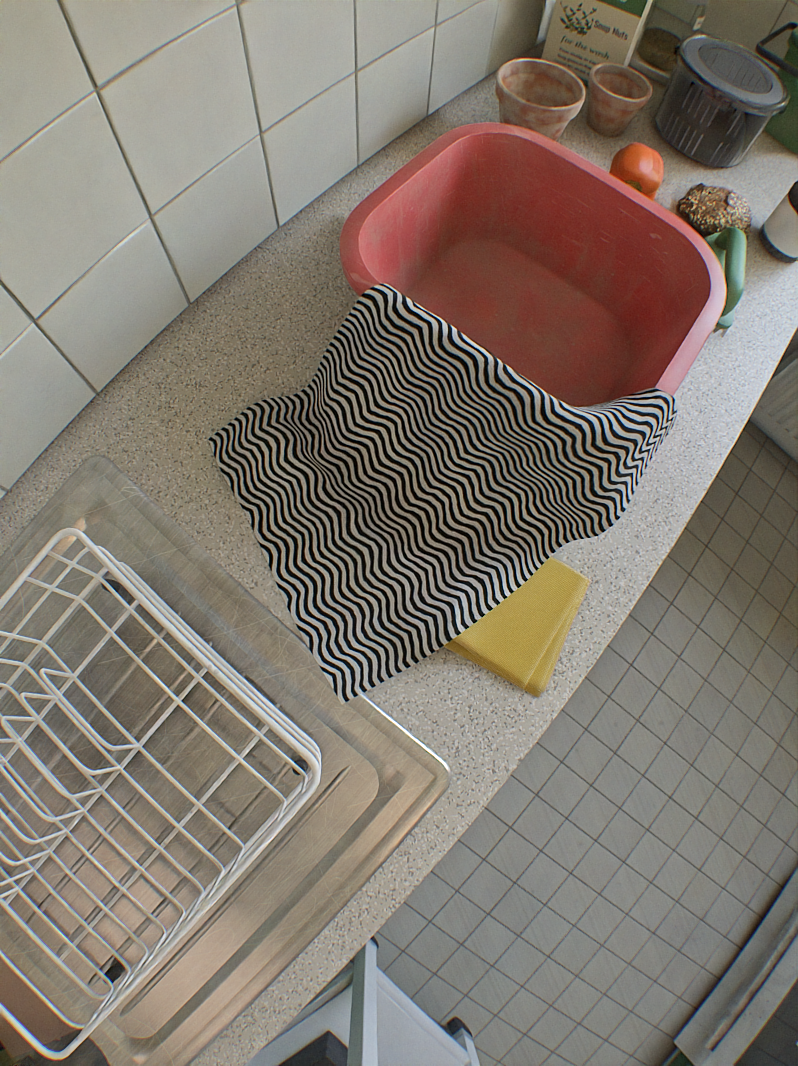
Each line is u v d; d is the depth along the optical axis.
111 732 0.533
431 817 0.519
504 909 1.278
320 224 0.689
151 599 0.492
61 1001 0.449
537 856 1.315
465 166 0.580
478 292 0.662
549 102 0.698
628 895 1.286
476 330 0.648
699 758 1.380
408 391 0.531
